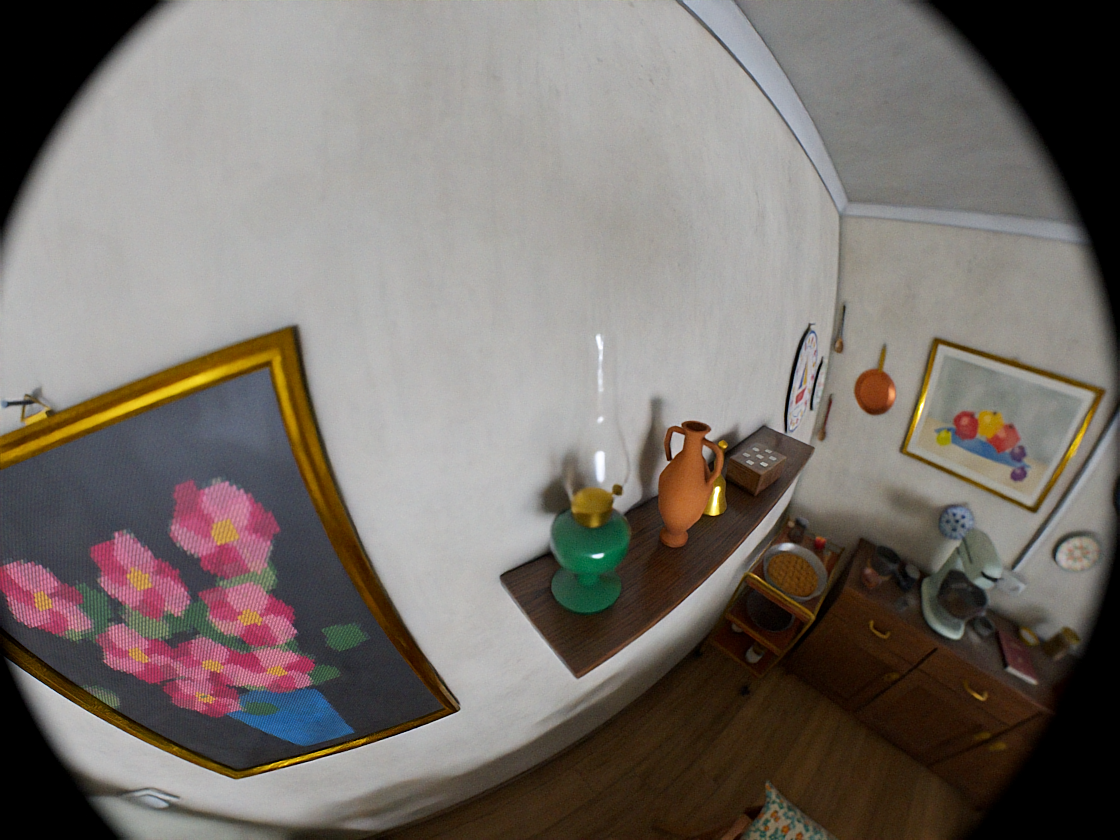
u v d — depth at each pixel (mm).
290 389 176
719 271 412
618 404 381
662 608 311
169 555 142
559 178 238
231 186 107
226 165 98
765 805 404
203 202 99
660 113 254
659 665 1153
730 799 728
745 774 815
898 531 925
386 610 280
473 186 205
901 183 451
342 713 301
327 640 260
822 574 1064
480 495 319
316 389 201
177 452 137
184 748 152
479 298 249
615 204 279
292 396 178
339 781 360
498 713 539
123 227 69
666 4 175
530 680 538
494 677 465
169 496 138
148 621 130
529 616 318
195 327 128
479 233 226
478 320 256
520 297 268
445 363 254
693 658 1512
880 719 657
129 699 109
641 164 273
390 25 101
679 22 196
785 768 769
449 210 205
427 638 347
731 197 376
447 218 207
